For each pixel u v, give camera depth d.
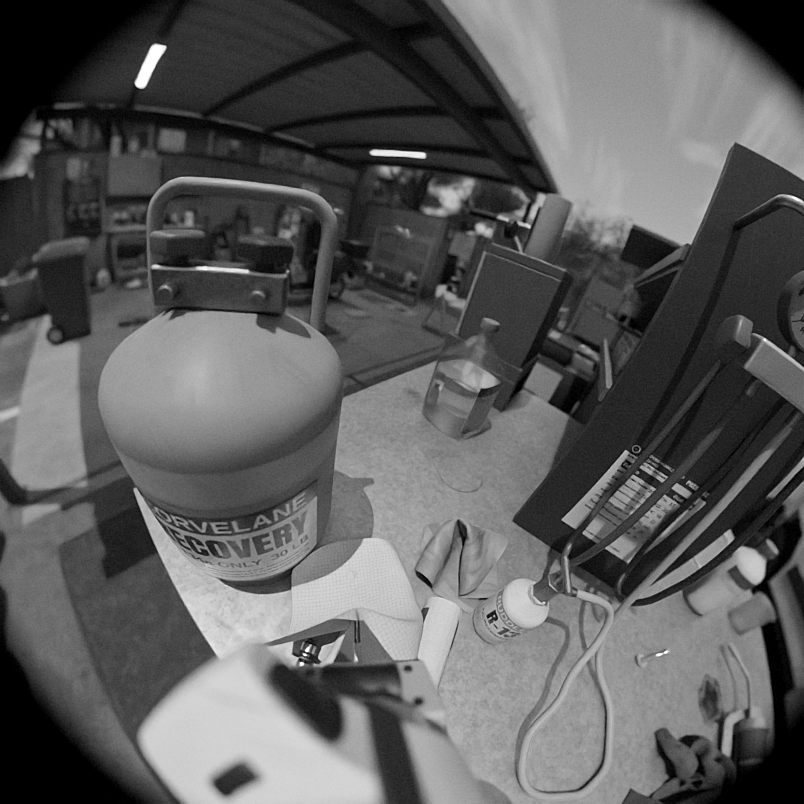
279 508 0.218
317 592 0.324
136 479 0.158
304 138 3.951
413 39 1.009
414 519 0.478
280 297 0.198
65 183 1.550
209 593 0.276
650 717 0.233
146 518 0.312
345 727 0.058
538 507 0.484
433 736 0.070
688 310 0.265
